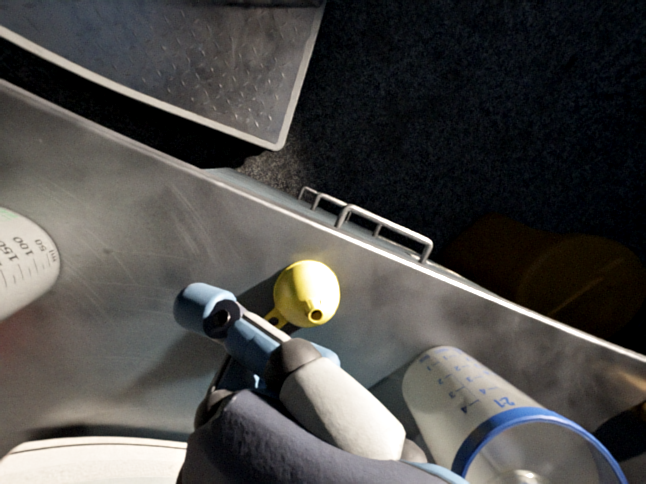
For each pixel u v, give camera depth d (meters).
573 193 1.347
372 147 1.147
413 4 1.065
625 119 1.304
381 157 1.162
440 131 1.180
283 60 0.865
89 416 0.250
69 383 0.241
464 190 1.253
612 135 1.312
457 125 1.187
